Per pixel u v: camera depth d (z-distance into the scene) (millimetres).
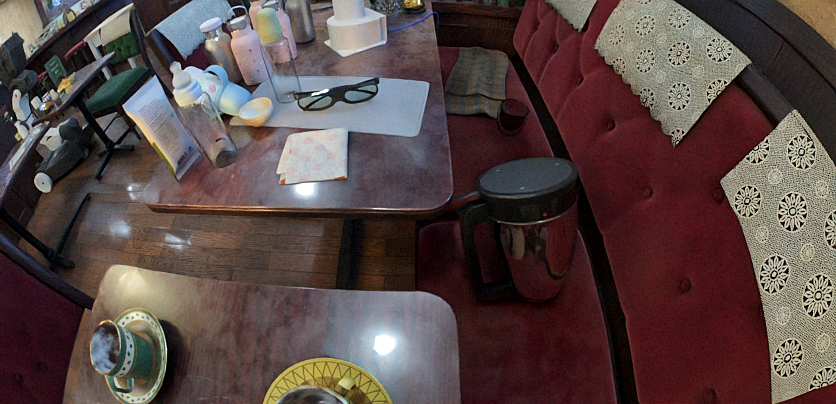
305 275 1018
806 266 129
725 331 240
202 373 271
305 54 708
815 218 124
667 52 372
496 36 1182
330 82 612
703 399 245
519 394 444
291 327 316
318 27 826
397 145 491
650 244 430
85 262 972
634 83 469
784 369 119
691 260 337
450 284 573
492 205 439
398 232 1126
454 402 270
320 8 934
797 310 130
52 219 1119
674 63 366
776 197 189
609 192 562
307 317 325
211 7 835
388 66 651
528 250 426
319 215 431
